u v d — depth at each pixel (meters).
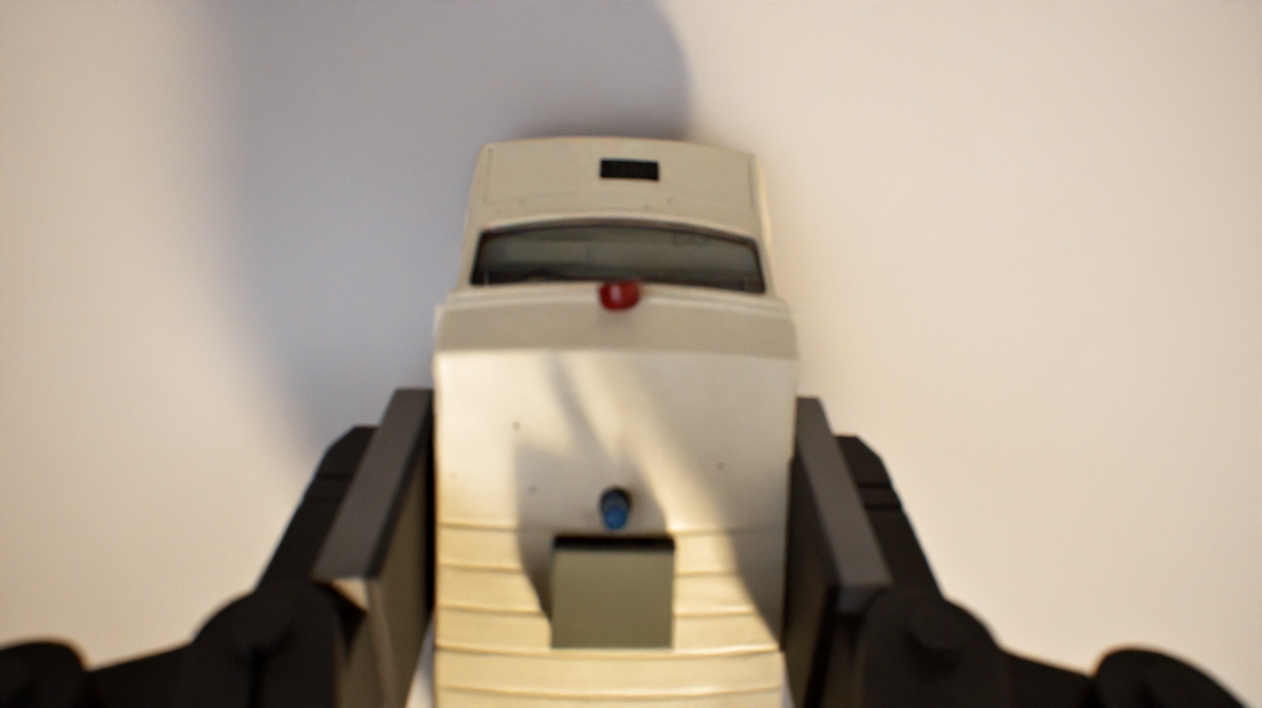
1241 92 0.159
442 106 0.153
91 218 0.152
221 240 0.154
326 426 0.158
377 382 0.158
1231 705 0.070
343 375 0.157
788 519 0.098
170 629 0.161
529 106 0.153
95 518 0.158
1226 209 0.161
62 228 0.152
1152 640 0.170
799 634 0.092
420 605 0.097
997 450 0.164
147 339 0.155
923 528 0.165
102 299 0.154
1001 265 0.160
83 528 0.158
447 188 0.154
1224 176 0.160
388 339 0.157
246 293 0.155
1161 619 0.169
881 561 0.084
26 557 0.158
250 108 0.151
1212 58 0.158
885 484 0.102
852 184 0.157
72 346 0.155
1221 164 0.160
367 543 0.083
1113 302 0.162
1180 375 0.164
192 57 0.150
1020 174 0.159
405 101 0.152
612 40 0.153
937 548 0.166
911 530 0.094
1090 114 0.158
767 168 0.156
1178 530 0.167
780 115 0.155
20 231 0.152
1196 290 0.162
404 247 0.155
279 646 0.071
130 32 0.149
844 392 0.162
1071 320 0.162
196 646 0.071
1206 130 0.159
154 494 0.158
